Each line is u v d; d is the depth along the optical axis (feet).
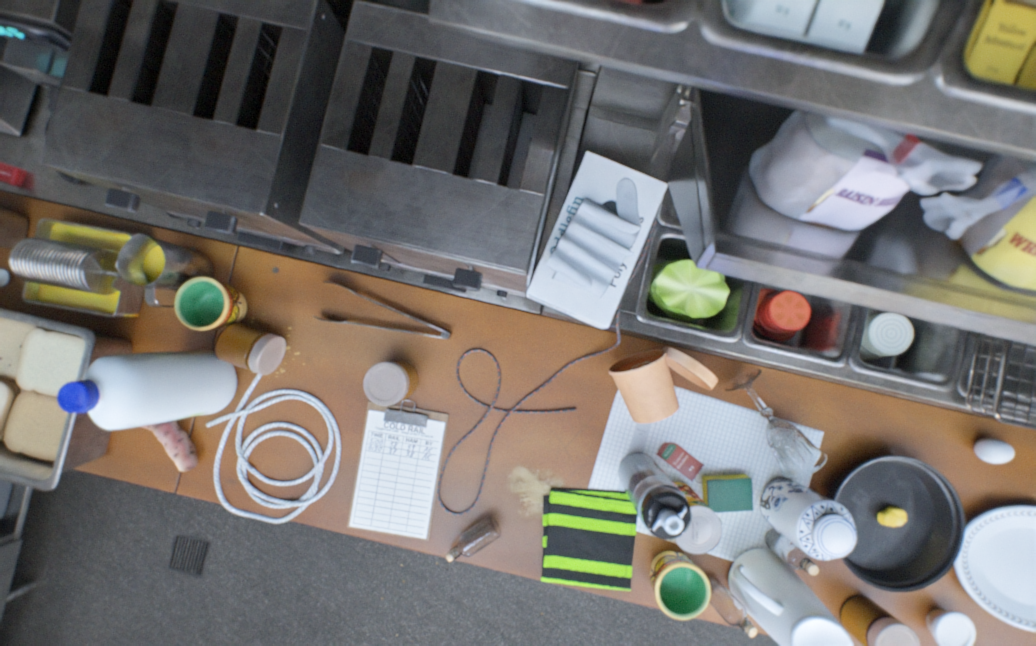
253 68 1.808
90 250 2.316
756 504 2.506
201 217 2.348
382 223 1.752
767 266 1.206
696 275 2.272
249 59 1.780
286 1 1.787
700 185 1.480
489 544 2.511
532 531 2.512
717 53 0.964
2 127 2.548
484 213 1.750
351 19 1.784
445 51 1.775
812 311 2.530
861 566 2.481
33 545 5.391
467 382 2.545
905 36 0.973
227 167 1.764
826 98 0.972
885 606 2.483
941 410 2.520
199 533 5.382
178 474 2.540
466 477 2.526
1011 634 2.473
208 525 5.385
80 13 1.793
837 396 2.527
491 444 2.514
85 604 5.361
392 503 2.506
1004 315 1.199
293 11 1.785
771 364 2.289
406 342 2.556
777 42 0.942
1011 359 2.480
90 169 1.768
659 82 2.001
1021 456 2.507
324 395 2.548
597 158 2.137
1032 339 1.230
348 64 1.776
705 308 2.264
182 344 2.565
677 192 1.755
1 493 4.794
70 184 2.603
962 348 2.245
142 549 5.380
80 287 2.316
